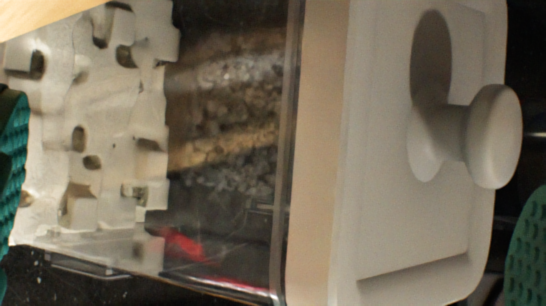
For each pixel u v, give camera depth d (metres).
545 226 0.159
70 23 0.333
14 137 0.144
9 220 0.152
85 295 0.445
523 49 0.943
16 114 0.145
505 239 0.946
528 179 0.941
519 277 0.166
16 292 0.407
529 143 0.946
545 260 0.155
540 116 0.963
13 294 0.406
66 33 0.332
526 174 0.943
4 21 0.242
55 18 0.243
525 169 0.944
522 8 0.908
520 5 0.893
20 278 0.409
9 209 0.150
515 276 0.168
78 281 0.440
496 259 0.928
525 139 0.954
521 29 0.934
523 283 0.164
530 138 0.948
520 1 0.872
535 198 0.166
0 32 0.248
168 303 0.499
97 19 0.363
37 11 0.237
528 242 0.165
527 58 0.956
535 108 0.992
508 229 0.951
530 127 0.959
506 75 0.905
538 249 0.160
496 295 0.845
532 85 0.977
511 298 0.168
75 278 0.438
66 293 0.434
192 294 0.516
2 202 0.145
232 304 0.548
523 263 0.166
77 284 0.440
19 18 0.241
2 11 0.235
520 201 0.967
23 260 0.409
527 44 0.953
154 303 0.489
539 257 0.159
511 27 0.907
